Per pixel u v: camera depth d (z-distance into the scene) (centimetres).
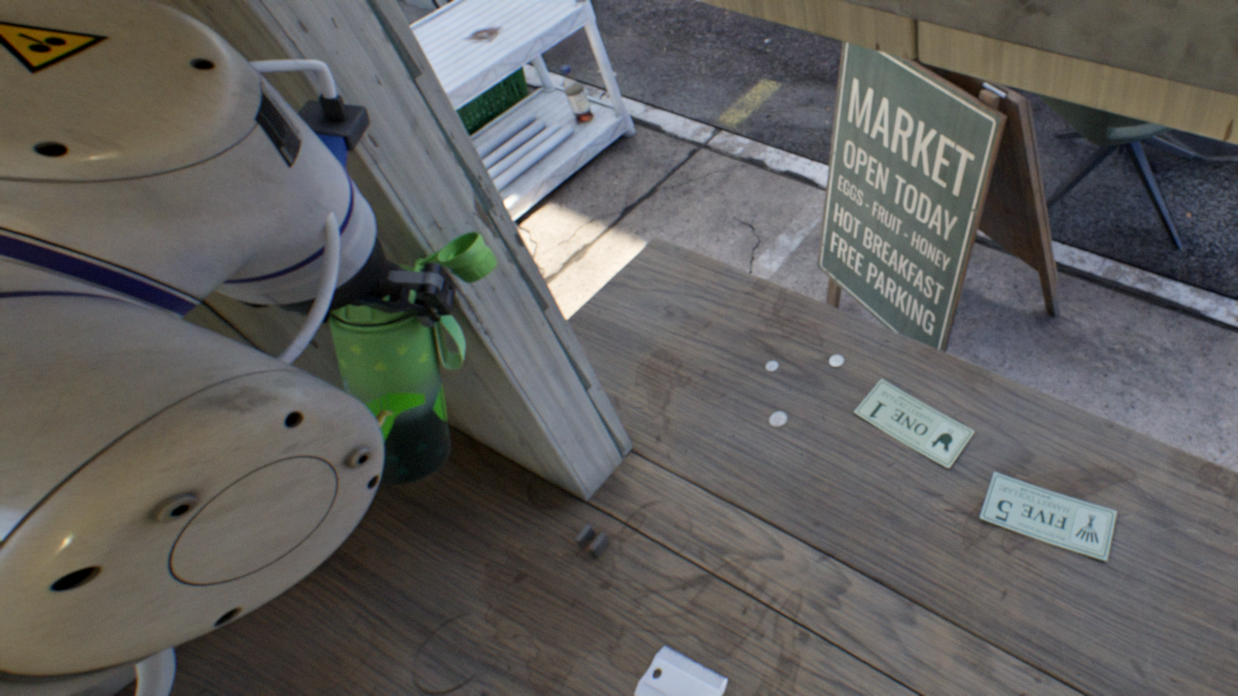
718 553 101.2
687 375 120.2
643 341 125.0
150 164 39.3
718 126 314.6
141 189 40.2
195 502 31.8
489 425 105.3
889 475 107.6
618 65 346.2
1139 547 99.9
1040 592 96.6
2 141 38.0
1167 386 224.5
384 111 67.0
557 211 283.8
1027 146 180.2
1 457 31.7
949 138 181.2
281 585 36.1
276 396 33.9
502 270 82.6
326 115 59.6
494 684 92.3
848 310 247.6
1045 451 109.2
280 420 33.6
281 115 44.6
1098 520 102.1
